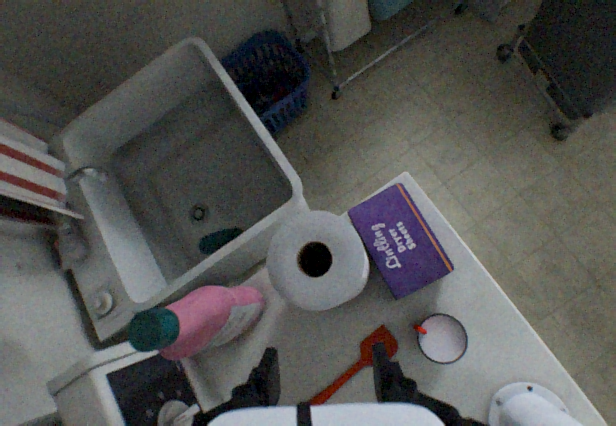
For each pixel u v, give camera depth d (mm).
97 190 896
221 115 1161
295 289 411
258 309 611
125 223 915
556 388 527
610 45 1020
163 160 1183
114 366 514
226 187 1127
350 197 1592
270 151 764
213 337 489
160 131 1071
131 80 888
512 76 1564
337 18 1302
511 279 1386
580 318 1307
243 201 1105
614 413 1219
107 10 1154
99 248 798
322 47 1796
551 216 1406
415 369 573
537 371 537
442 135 1570
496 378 547
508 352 551
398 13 1752
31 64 1157
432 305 589
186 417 521
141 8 1212
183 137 1147
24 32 1066
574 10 1091
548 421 423
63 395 486
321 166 1653
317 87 1750
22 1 995
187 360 629
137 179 1125
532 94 1528
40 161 531
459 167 1524
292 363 614
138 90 913
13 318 641
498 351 554
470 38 1645
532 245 1397
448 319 495
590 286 1324
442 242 608
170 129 1087
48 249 821
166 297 739
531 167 1463
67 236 796
